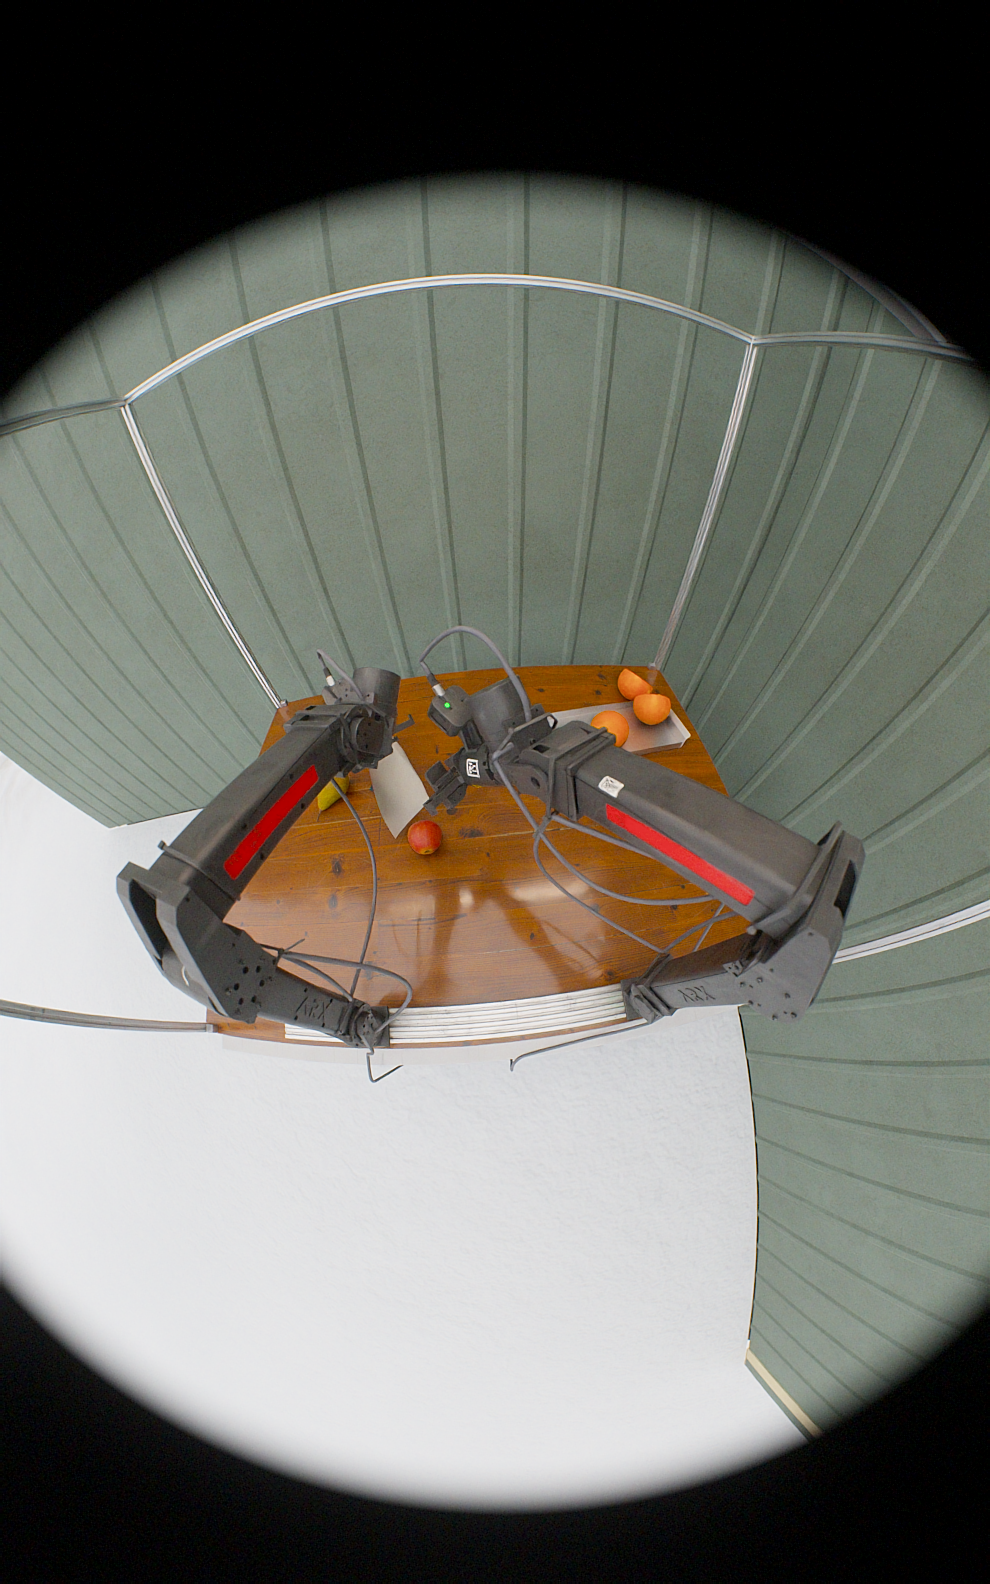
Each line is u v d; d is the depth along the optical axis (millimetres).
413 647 1156
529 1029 494
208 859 162
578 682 896
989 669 211
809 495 468
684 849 199
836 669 658
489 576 933
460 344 271
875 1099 481
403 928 589
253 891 616
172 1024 383
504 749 308
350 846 665
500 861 649
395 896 617
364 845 666
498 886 626
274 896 612
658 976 379
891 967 546
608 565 907
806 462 402
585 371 341
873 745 589
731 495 614
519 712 307
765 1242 630
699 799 200
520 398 418
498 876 635
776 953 150
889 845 576
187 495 415
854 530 400
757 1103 1021
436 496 662
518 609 1053
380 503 655
